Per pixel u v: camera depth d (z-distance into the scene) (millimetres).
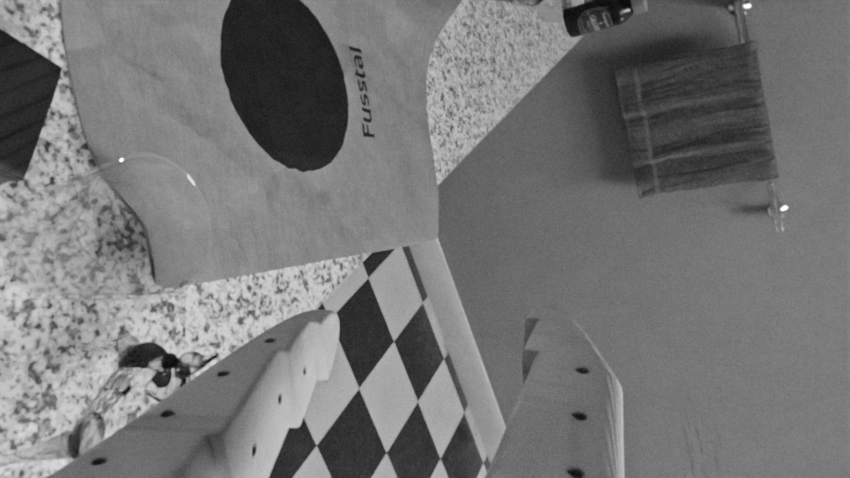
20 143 257
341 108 514
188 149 379
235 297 394
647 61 1785
